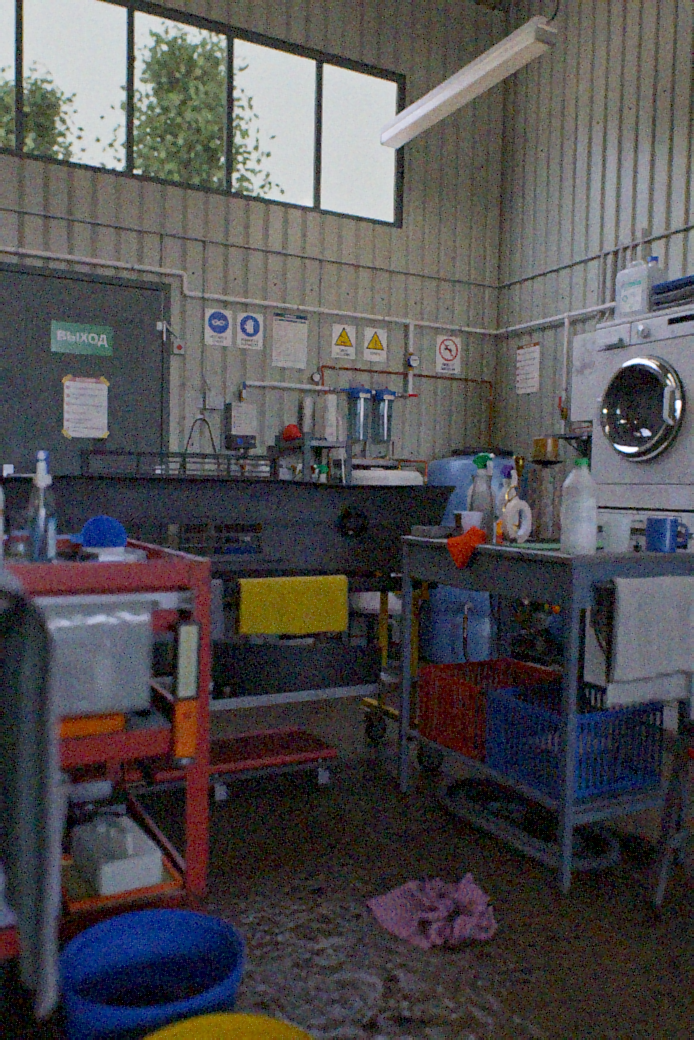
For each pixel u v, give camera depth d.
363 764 3.140
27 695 0.911
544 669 2.792
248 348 4.729
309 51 4.823
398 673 3.185
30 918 0.920
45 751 0.857
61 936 1.573
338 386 5.007
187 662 1.622
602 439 3.955
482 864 2.322
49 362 4.252
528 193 5.230
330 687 2.913
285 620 2.800
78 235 4.281
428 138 5.205
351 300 5.010
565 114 4.940
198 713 1.670
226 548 4.331
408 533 3.107
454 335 5.368
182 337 4.566
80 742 1.571
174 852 1.863
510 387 5.389
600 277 4.670
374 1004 1.682
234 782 2.918
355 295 5.034
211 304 4.618
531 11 5.200
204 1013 1.268
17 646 0.982
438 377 5.257
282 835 2.485
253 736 3.052
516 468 2.722
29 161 4.158
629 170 4.513
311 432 4.823
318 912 2.042
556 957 1.866
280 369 4.833
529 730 2.313
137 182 4.404
